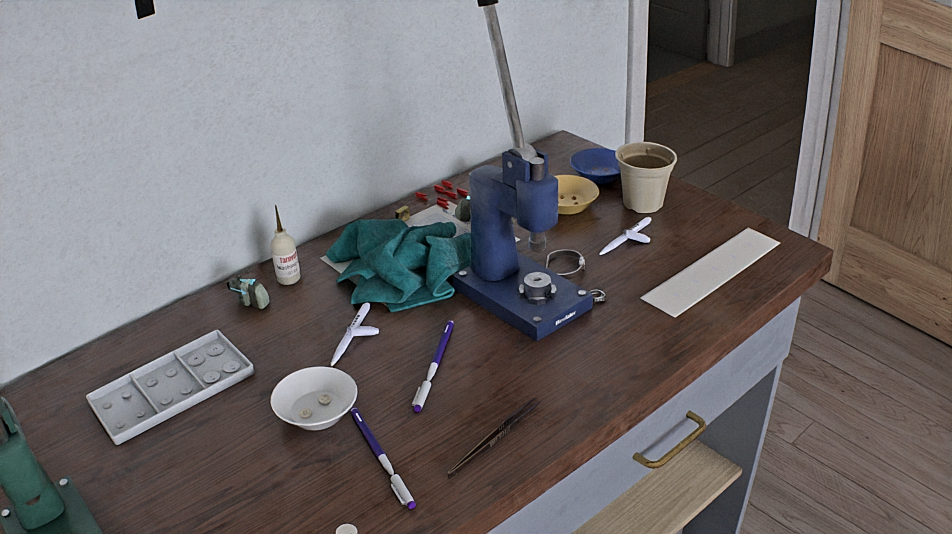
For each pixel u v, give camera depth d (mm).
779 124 3704
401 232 1186
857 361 2364
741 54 4334
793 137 3591
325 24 1166
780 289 1144
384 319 1127
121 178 1055
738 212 1315
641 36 1615
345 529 841
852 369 2337
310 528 844
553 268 1207
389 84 1289
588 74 1581
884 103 2260
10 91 897
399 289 1158
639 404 983
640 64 1649
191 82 1066
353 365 1053
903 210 2356
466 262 1210
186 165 1115
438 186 1400
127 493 882
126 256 1107
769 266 1190
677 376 1020
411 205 1368
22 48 885
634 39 1605
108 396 1011
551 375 1024
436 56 1325
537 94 1513
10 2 849
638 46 1622
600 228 1289
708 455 1548
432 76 1338
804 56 4459
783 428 2166
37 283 1027
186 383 1029
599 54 1578
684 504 1456
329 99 1228
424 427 961
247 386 1027
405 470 908
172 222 1137
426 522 848
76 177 1008
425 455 925
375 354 1069
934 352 2369
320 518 855
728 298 1132
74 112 970
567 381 1014
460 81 1381
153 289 1158
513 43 1422
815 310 2573
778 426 2173
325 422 934
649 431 1083
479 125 1452
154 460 924
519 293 1118
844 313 2553
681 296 1139
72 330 1091
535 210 1023
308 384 1008
